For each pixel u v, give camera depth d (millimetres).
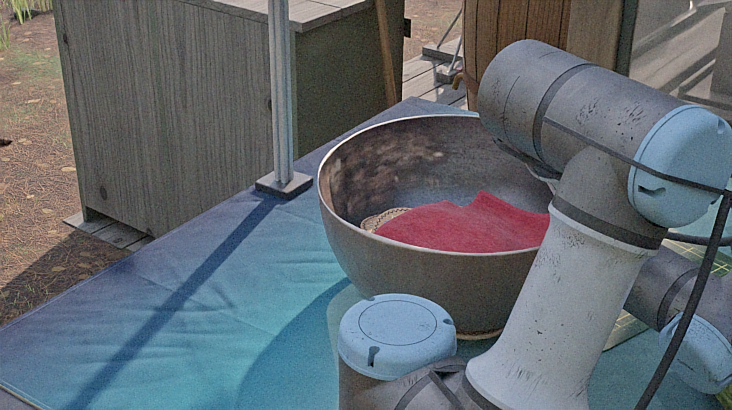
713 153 588
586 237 607
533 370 631
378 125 1214
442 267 963
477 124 1238
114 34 2558
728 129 587
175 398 984
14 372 1019
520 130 663
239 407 973
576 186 612
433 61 4273
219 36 2315
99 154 2808
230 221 1306
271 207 1342
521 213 1221
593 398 989
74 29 2658
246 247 1247
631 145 584
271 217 1317
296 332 1085
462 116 1237
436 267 965
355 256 1020
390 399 708
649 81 1839
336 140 1538
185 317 1109
